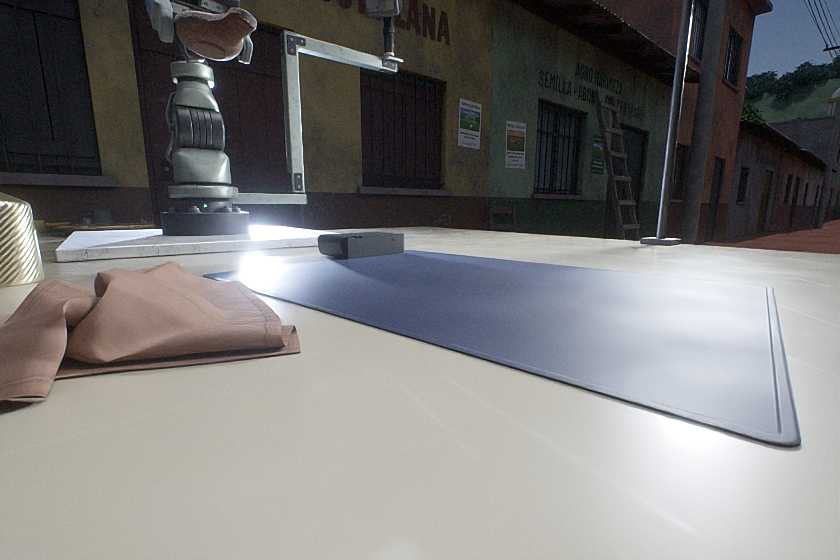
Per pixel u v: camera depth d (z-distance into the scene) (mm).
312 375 185
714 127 8596
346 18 2798
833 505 106
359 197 3072
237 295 344
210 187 788
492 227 3983
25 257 393
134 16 2097
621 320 273
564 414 152
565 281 415
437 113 3540
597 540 94
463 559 89
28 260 396
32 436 136
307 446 131
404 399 163
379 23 2970
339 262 547
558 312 293
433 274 454
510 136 4115
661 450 129
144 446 130
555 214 4879
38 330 171
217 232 790
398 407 156
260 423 144
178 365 194
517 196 4335
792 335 246
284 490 111
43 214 1946
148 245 599
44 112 1947
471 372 190
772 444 132
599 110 4993
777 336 241
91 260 564
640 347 221
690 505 106
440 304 316
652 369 191
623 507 105
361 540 94
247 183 2598
